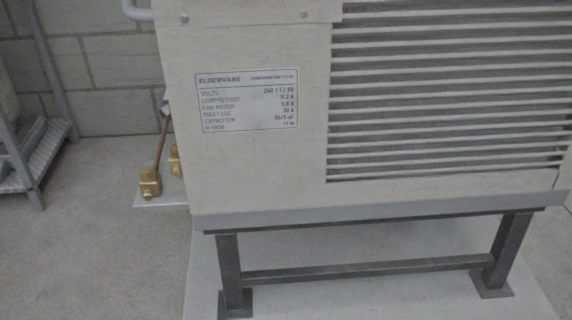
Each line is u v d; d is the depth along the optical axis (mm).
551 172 809
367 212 830
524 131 779
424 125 755
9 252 1272
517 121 764
